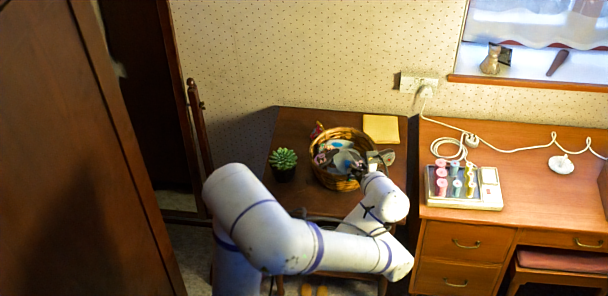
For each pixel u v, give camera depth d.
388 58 2.321
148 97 2.250
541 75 2.317
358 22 2.219
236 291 1.521
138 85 2.218
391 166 2.296
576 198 2.161
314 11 2.209
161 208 2.665
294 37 2.306
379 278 2.478
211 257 2.846
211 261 2.830
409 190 2.874
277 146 2.379
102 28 2.072
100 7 2.017
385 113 2.532
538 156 2.308
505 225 2.098
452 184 2.100
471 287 2.440
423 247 2.283
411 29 2.211
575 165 2.273
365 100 2.493
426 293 2.522
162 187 2.572
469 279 2.399
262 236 1.264
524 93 2.360
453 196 2.119
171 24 2.021
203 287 2.732
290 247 1.267
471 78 2.312
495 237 2.178
